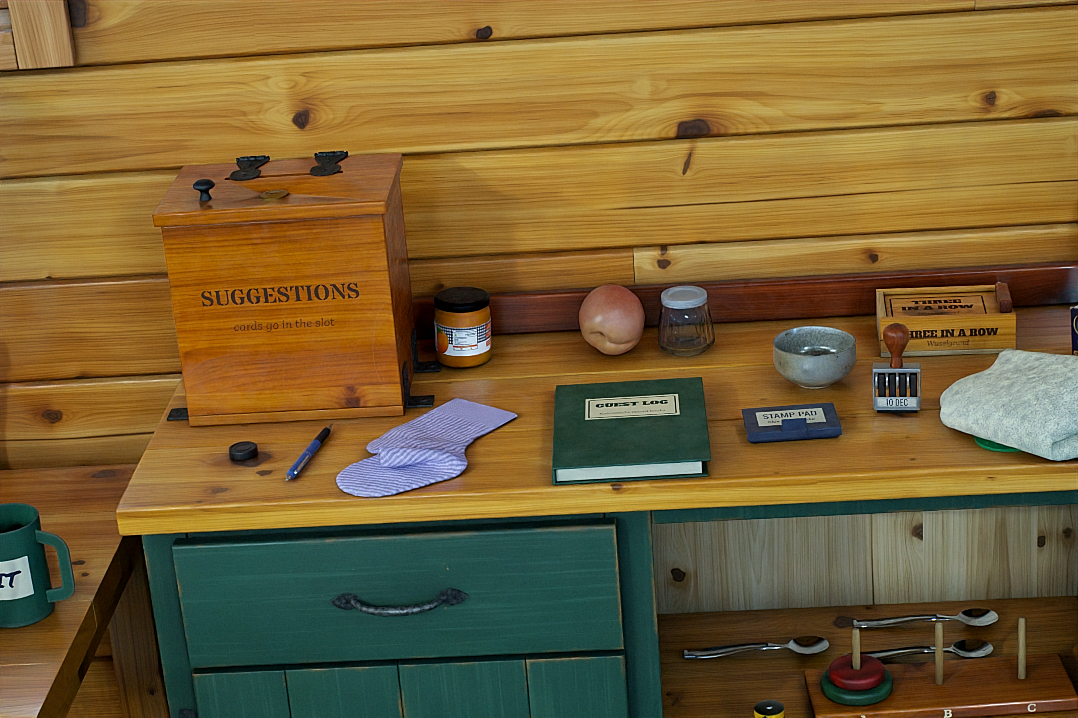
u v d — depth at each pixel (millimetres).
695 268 2610
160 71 2546
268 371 2415
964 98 2518
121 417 2716
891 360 2319
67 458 2741
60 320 2670
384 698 2342
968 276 2578
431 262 2624
